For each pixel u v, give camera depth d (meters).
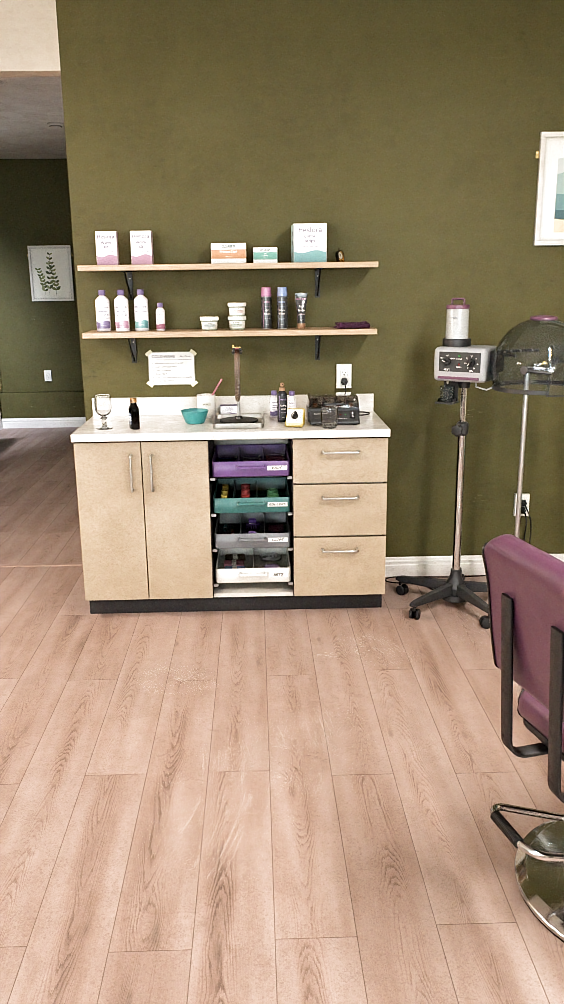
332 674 3.319
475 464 4.267
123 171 3.865
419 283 4.029
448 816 2.435
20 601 4.124
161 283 3.997
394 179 3.905
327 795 2.542
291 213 3.931
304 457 3.719
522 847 1.902
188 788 2.586
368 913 2.068
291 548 3.851
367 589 3.888
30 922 2.053
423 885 2.160
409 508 4.318
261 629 3.755
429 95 3.816
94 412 4.131
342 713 3.020
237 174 3.881
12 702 3.132
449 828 2.382
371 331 3.850
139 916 2.068
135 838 2.358
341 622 3.820
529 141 3.877
